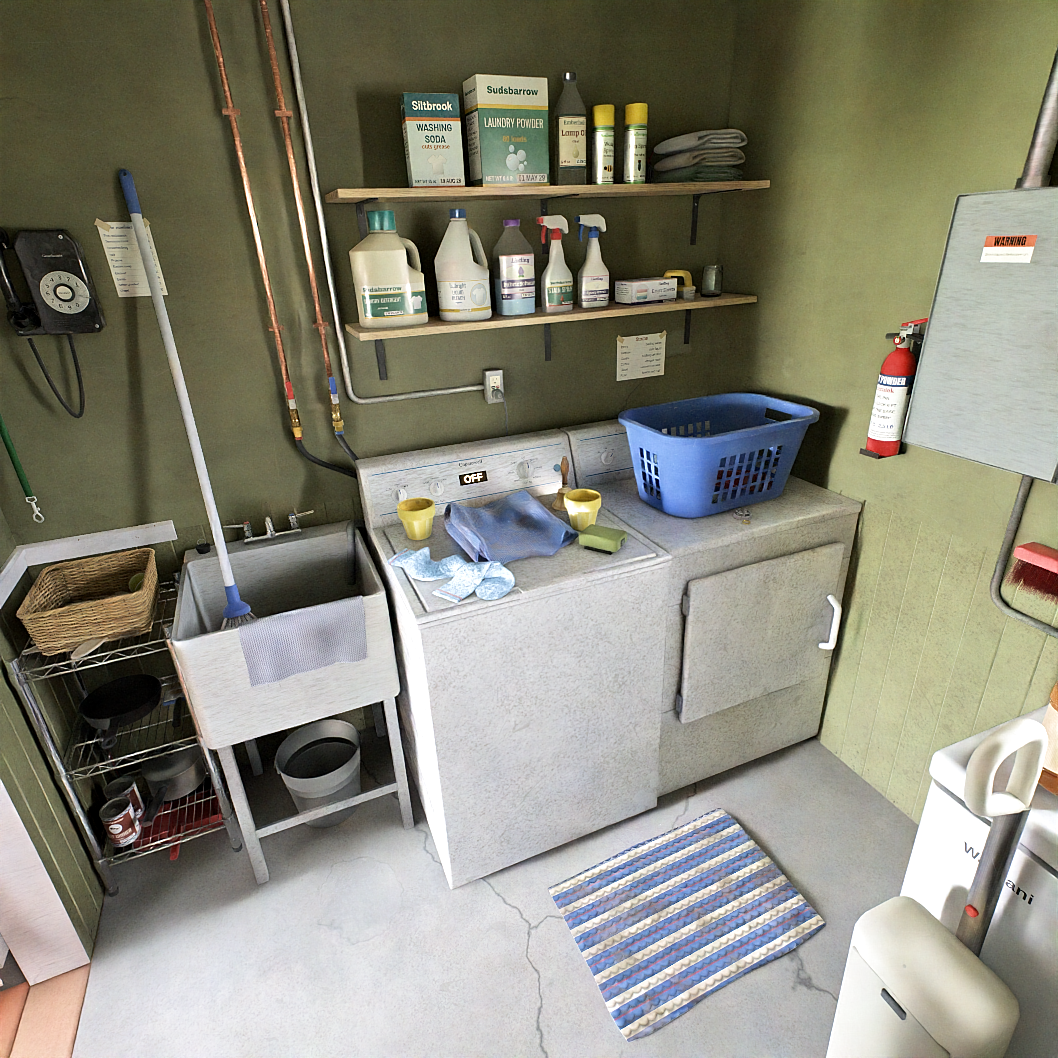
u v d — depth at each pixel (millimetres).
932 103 1538
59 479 1766
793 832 1974
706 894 1796
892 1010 1022
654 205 2135
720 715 2040
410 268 1745
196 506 1925
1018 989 1074
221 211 1684
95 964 1710
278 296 1804
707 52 2021
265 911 1814
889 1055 1052
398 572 1639
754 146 2049
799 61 1845
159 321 1636
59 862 1652
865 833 1964
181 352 1764
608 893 1808
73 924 1663
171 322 1730
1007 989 964
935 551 1745
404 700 1971
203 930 1775
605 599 1634
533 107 1718
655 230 2169
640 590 1669
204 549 1918
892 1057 1047
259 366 1851
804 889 1808
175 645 1512
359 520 2052
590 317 1924
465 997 1589
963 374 1490
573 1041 1497
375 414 2030
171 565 1961
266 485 1981
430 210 1875
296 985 1634
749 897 1784
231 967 1682
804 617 1974
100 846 1822
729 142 1923
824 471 2038
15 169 1509
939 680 1814
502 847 1826
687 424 2100
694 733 2023
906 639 1885
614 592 1637
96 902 1825
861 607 2012
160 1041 1541
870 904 1765
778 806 2062
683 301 2075
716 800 2090
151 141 1581
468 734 1622
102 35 1484
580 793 1872
